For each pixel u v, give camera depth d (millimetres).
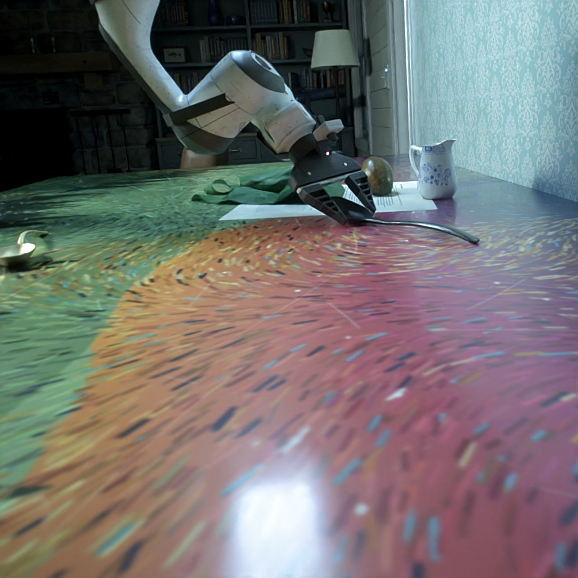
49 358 409
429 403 320
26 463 283
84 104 4565
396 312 465
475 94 1367
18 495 258
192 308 501
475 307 467
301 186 819
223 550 219
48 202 1253
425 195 1018
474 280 539
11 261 670
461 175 1348
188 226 886
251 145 4962
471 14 1350
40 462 283
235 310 490
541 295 488
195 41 5113
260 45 4983
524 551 211
